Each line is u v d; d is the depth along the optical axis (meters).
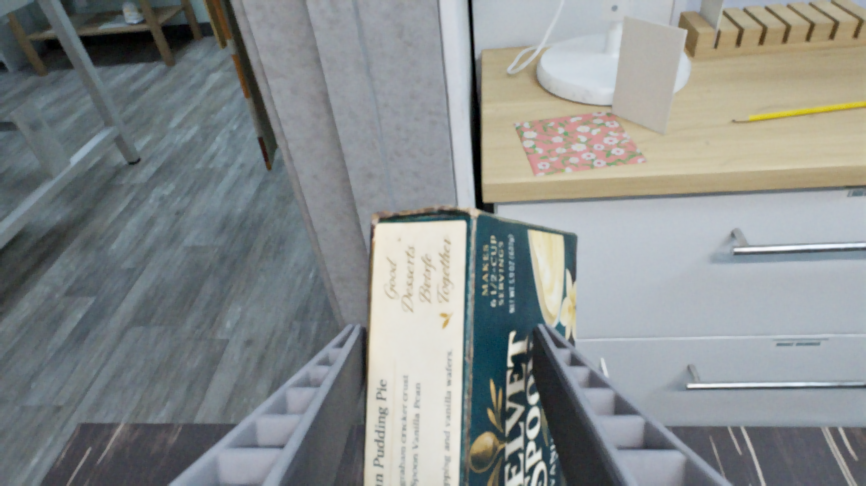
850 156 0.539
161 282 1.831
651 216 0.602
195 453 0.468
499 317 0.143
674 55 0.551
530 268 0.162
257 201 2.156
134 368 1.550
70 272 1.922
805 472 0.406
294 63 0.354
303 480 0.089
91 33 3.393
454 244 0.136
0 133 2.918
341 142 0.377
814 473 0.404
